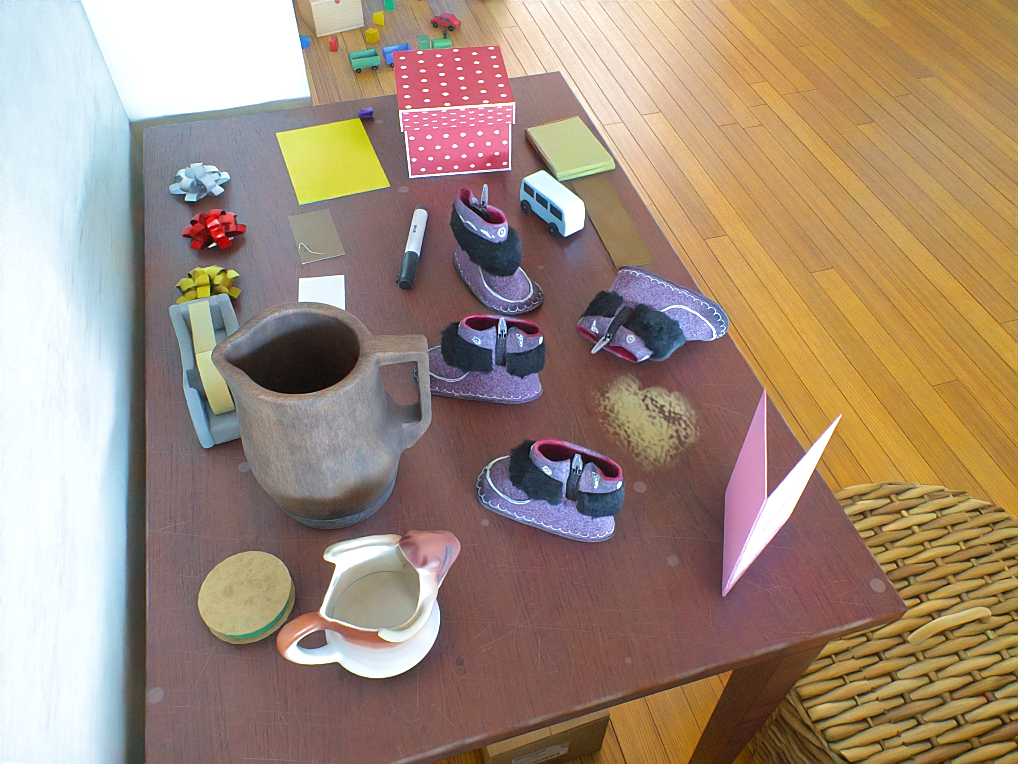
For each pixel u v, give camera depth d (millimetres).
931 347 1858
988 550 1072
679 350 859
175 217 991
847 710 936
